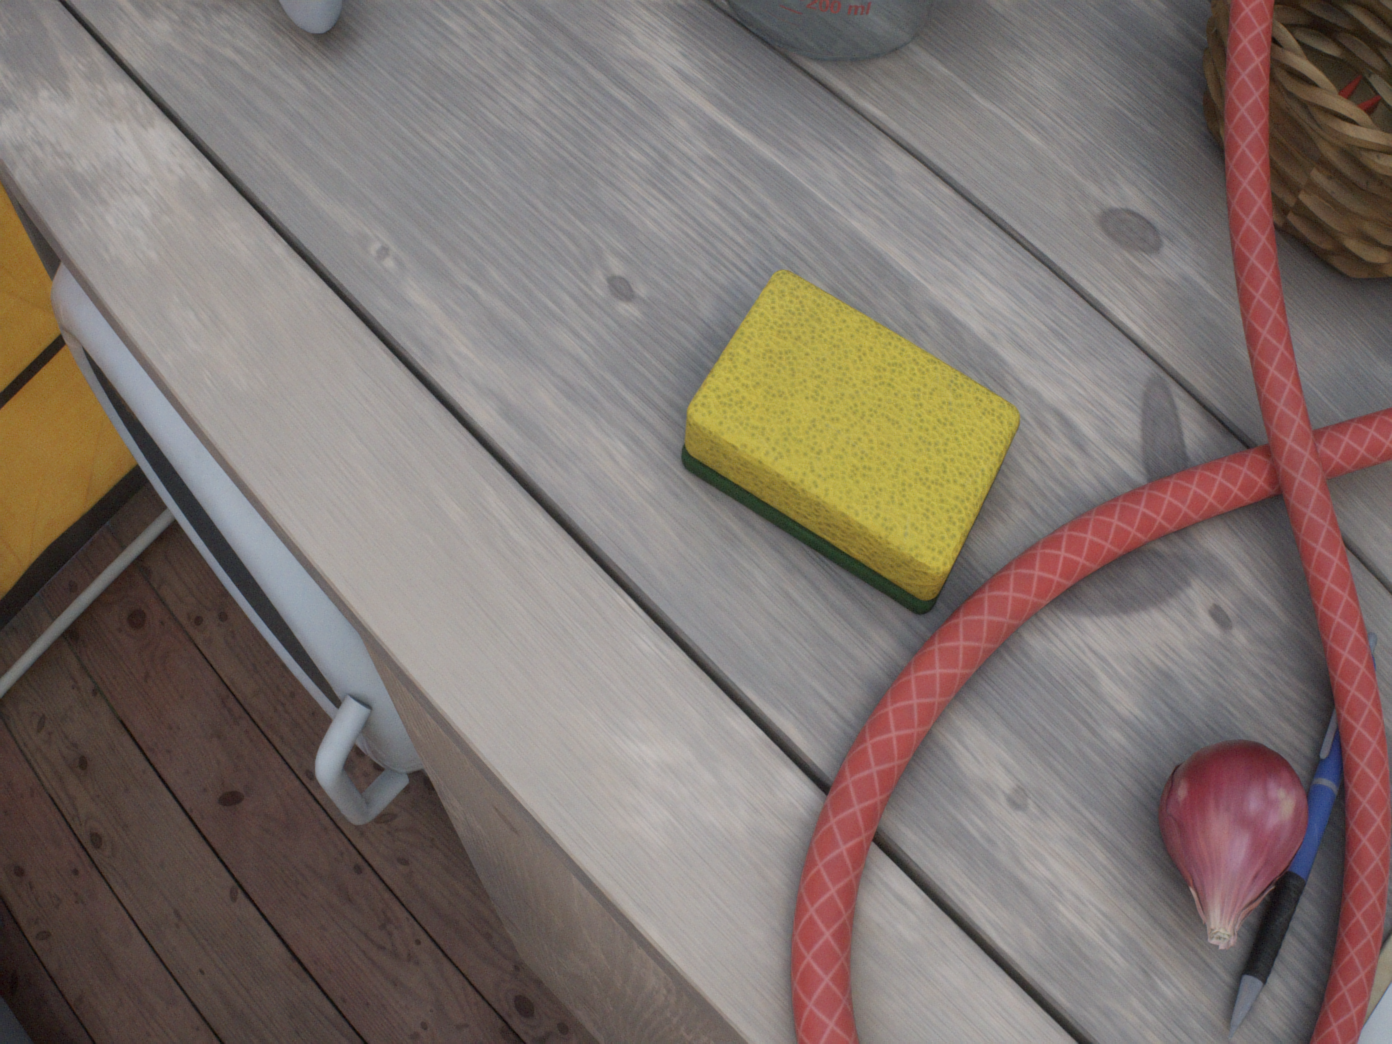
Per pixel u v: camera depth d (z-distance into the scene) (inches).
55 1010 44.80
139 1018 45.06
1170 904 13.70
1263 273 14.63
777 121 18.12
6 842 47.45
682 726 14.39
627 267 16.91
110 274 16.65
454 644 14.67
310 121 17.82
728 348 15.02
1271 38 15.15
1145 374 16.65
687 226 17.23
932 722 14.06
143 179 17.36
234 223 17.03
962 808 14.11
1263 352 14.74
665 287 16.80
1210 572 15.47
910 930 13.54
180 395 15.92
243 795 49.15
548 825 13.89
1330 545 14.28
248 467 15.49
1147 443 16.20
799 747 14.37
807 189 17.61
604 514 15.40
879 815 13.57
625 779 14.11
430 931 47.44
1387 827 13.15
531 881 20.94
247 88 18.09
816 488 14.32
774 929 13.49
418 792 49.65
